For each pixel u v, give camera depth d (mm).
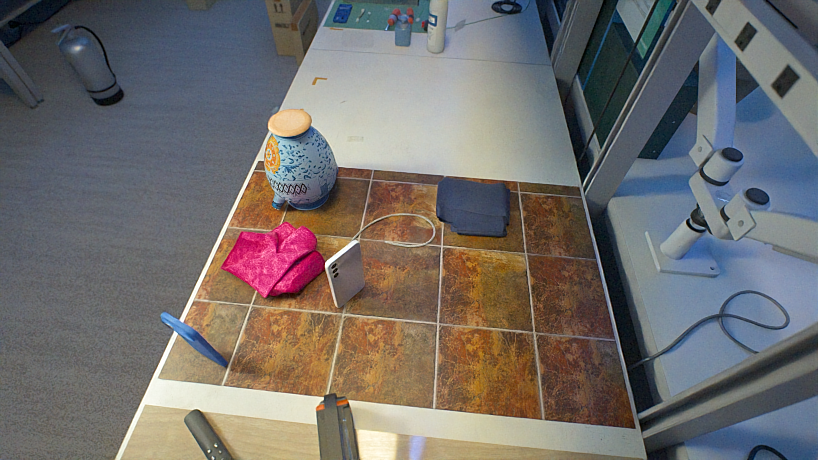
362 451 666
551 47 2584
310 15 2896
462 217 968
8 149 2314
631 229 975
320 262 863
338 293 785
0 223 1977
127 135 2407
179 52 3007
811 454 674
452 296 850
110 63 2901
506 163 1110
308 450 665
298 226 958
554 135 1190
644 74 799
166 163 2263
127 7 3464
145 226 1984
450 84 1344
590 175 1026
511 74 1390
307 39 2878
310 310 824
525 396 727
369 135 1173
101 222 1994
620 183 996
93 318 1677
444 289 860
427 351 776
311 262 849
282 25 2814
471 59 1448
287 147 838
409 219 978
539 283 874
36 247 1893
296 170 857
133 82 2754
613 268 1543
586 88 1299
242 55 2992
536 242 942
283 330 796
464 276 881
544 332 804
